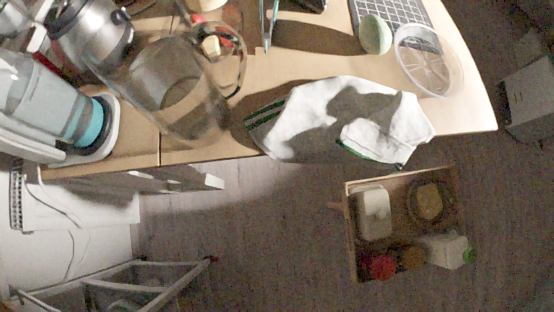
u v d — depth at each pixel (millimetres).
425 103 349
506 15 1557
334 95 336
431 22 396
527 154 1137
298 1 370
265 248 995
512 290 903
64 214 451
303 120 324
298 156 334
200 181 689
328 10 387
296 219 1026
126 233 903
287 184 1060
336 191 1057
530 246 973
